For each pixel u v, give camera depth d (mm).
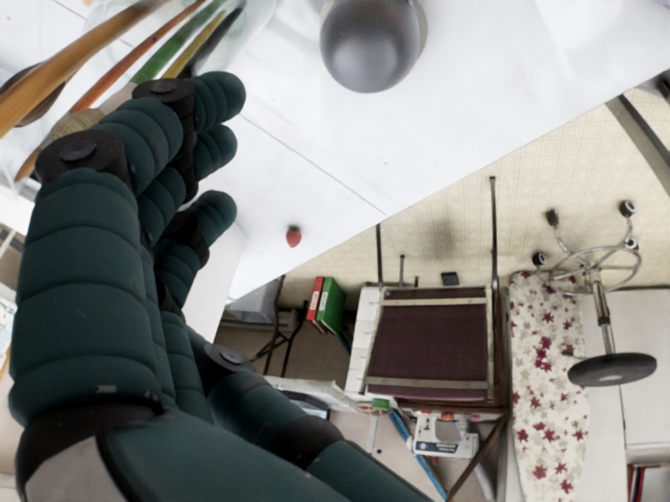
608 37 188
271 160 377
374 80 214
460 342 985
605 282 1652
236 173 405
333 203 422
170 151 65
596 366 988
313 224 467
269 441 72
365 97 288
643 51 186
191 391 68
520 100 255
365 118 308
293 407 82
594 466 1209
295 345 2574
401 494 57
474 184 1290
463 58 238
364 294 2055
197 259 97
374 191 390
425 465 1747
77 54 106
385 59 200
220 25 196
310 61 267
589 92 229
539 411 1366
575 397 1329
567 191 1198
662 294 1496
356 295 2331
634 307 1532
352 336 2378
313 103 304
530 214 1356
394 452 1921
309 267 2116
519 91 249
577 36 196
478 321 1013
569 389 1357
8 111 83
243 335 2779
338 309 2221
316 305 2077
